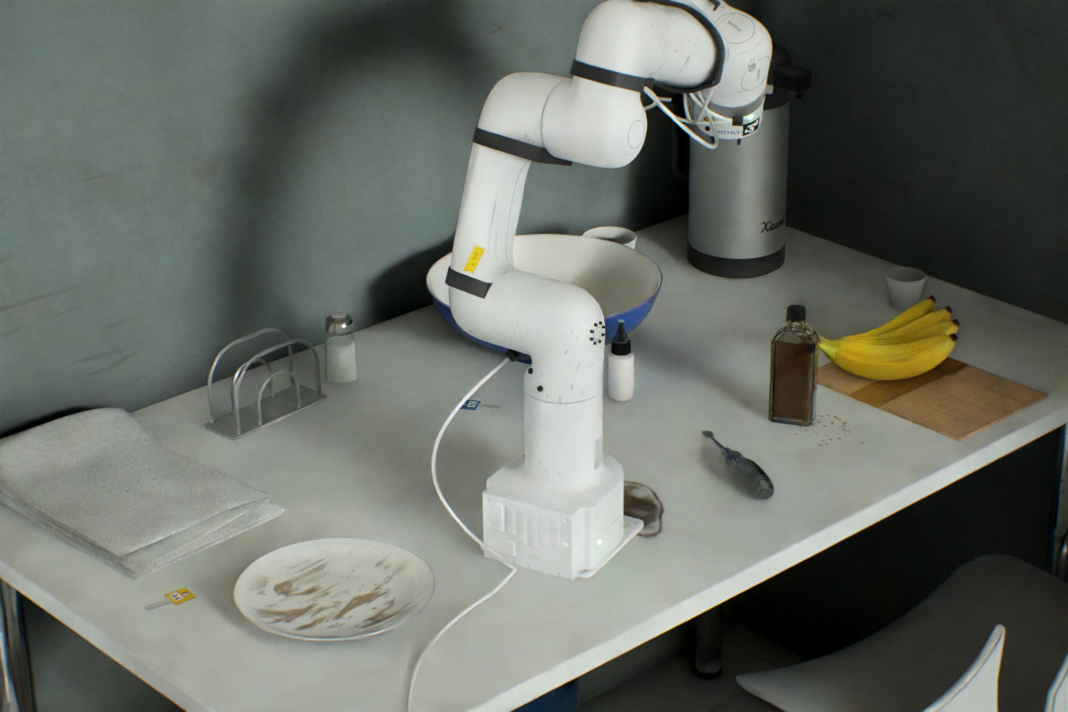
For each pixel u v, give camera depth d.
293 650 2.162
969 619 2.730
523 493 2.285
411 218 2.865
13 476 2.437
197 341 2.690
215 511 2.372
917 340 2.660
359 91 2.744
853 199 3.151
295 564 2.293
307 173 2.727
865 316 2.871
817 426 2.585
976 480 3.128
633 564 2.303
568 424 2.259
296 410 2.637
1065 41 2.803
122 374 2.629
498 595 2.251
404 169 2.832
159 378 2.668
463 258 2.278
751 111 2.428
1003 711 2.565
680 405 2.642
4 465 2.443
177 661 2.147
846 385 2.675
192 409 2.652
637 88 2.190
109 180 2.535
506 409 2.639
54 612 2.267
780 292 2.946
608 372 2.647
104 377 2.613
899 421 2.594
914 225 3.080
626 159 2.212
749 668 3.480
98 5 2.455
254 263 2.713
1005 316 2.864
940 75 2.970
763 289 2.956
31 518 2.404
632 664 3.455
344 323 2.674
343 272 2.815
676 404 2.644
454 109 2.859
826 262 3.039
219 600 2.250
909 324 2.704
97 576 2.297
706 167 2.943
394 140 2.806
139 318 2.621
